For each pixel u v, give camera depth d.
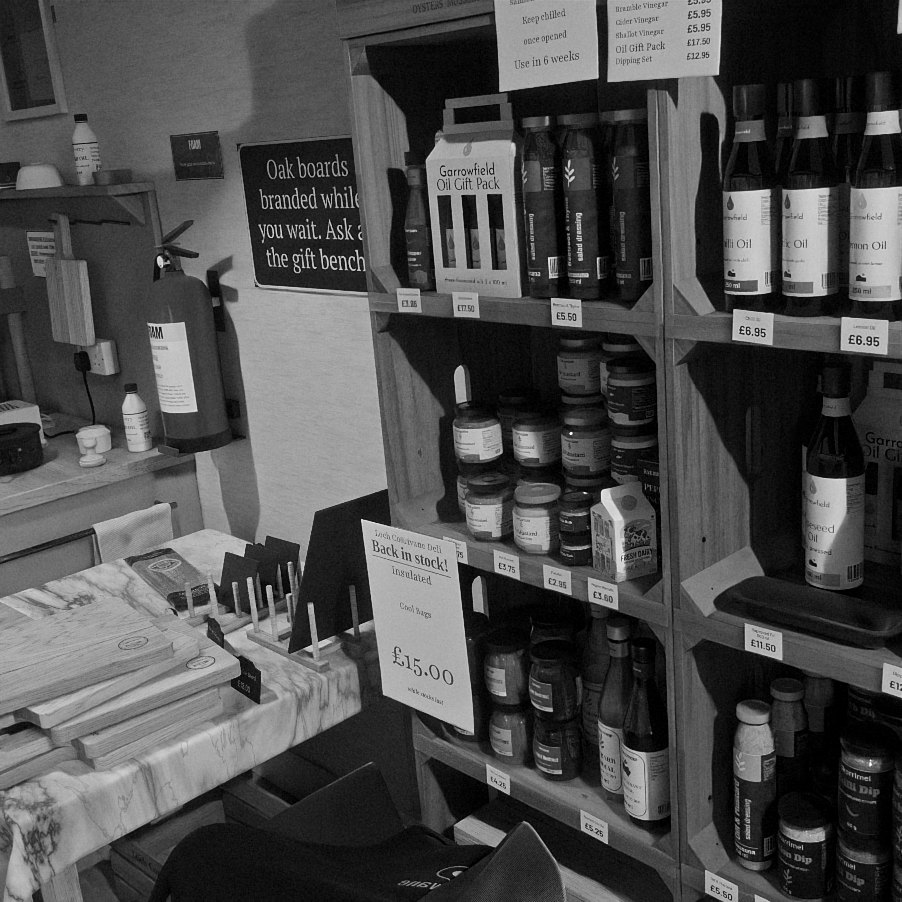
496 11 1.287
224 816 2.696
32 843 1.522
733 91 1.143
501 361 1.784
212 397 2.502
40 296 3.184
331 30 2.050
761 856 1.375
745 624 1.247
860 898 1.270
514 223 1.397
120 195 2.604
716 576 1.342
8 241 3.249
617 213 1.289
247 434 2.607
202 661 1.787
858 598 1.239
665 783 1.463
